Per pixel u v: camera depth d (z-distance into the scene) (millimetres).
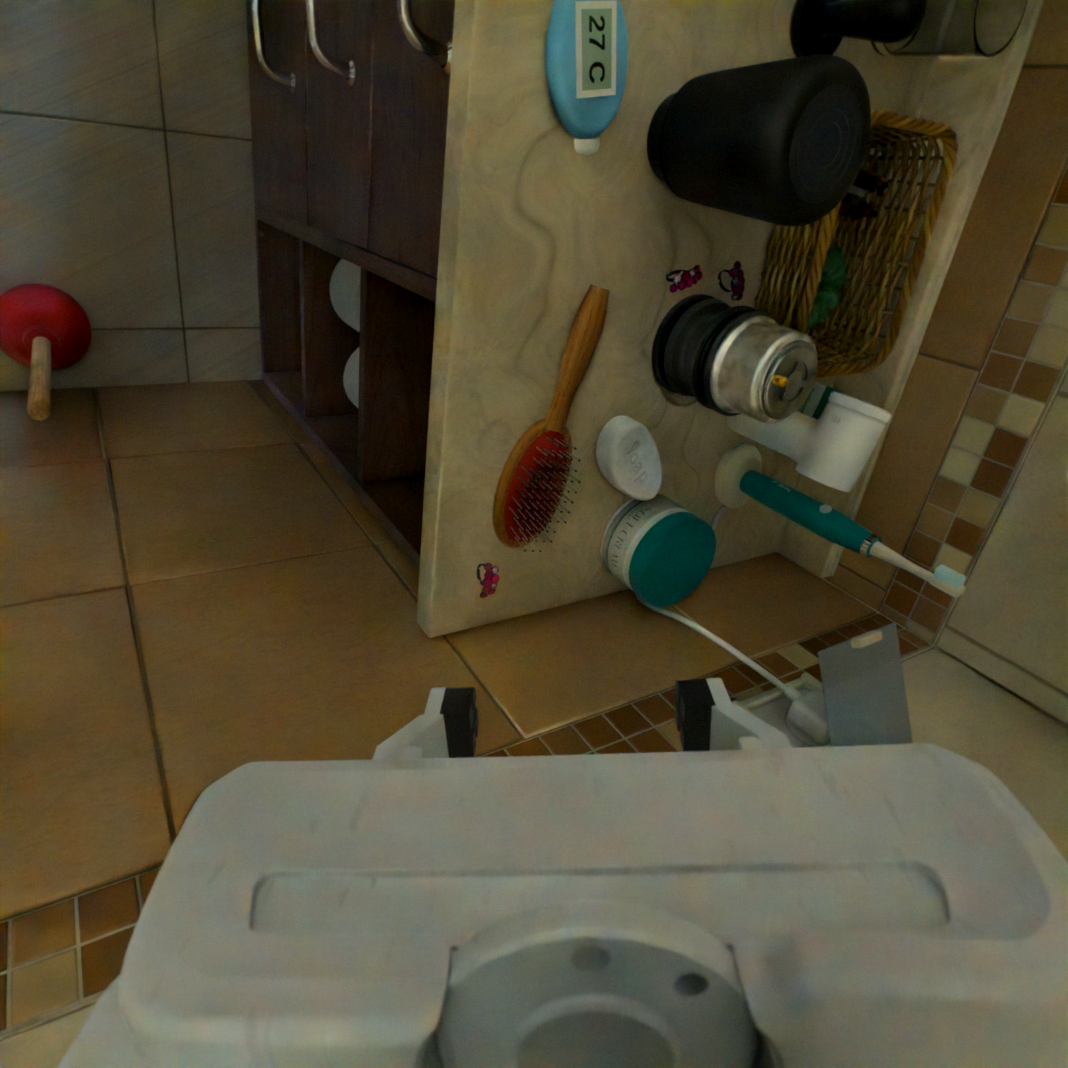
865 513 776
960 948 113
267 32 872
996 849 139
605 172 508
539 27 437
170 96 1026
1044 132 578
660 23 477
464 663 619
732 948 126
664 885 143
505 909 141
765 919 134
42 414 761
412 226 589
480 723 551
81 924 374
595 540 687
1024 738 610
